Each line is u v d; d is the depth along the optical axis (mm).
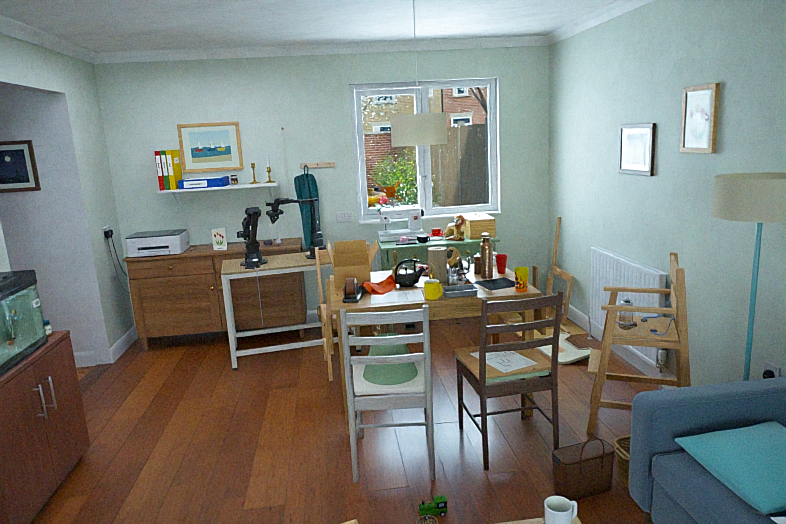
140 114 4677
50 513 2634
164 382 4045
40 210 4169
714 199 2427
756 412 2145
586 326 4587
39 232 4200
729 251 2880
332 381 3906
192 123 4737
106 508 2648
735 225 2823
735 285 2855
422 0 3357
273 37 4267
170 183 4565
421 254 4704
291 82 4757
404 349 2803
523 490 2612
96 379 4158
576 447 2568
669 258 3402
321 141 4884
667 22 3245
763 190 2226
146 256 4509
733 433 1993
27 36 3509
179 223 4893
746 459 1850
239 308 4673
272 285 4664
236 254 4572
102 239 4474
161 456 3071
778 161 2523
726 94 2815
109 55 4512
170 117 4708
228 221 4936
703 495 1849
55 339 2849
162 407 3654
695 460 2024
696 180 3096
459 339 4570
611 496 2535
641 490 2204
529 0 3510
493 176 5194
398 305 3016
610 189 4053
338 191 4989
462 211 5229
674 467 2009
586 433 3067
